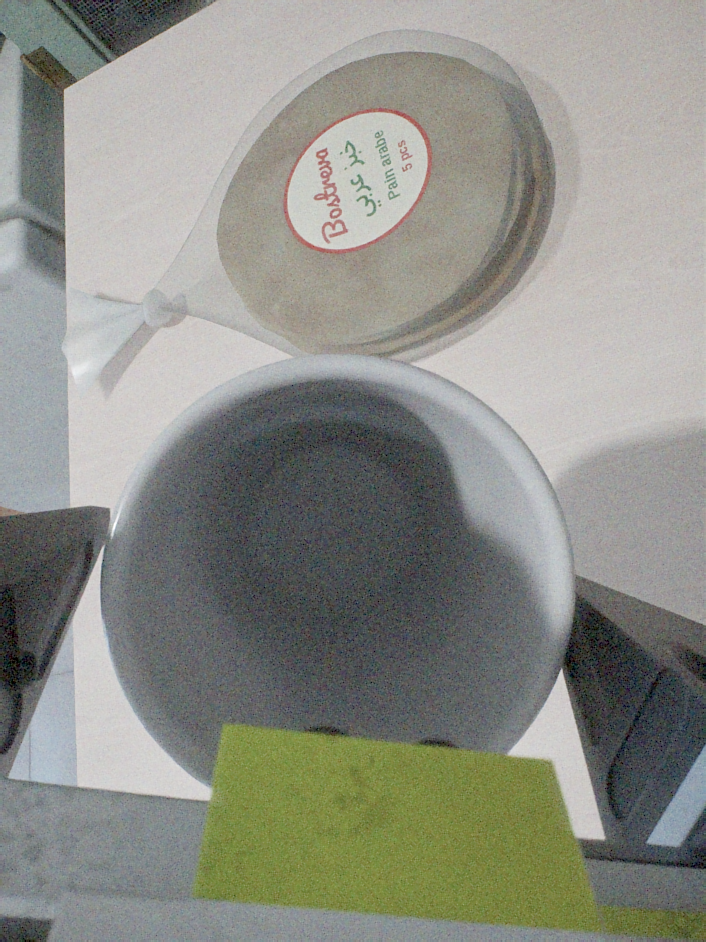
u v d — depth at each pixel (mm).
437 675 169
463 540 190
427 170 370
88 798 62
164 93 530
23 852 57
